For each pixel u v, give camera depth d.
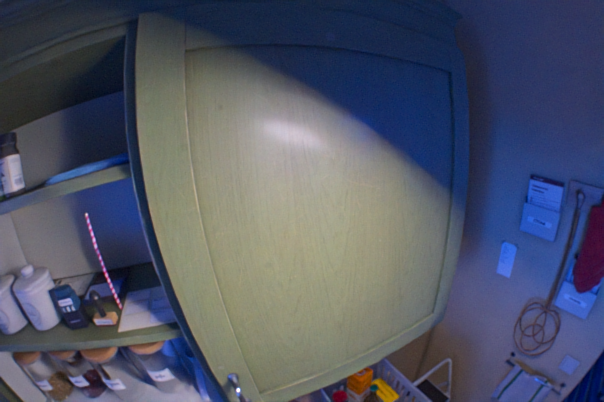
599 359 0.587
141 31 0.191
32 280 0.237
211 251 0.305
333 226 0.377
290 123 0.312
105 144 0.442
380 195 0.403
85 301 0.342
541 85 0.561
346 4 0.307
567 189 0.558
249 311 0.349
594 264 0.412
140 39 0.194
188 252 0.284
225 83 0.264
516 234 0.791
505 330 0.835
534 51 0.533
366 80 0.343
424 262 0.505
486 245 0.941
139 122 0.223
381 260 0.440
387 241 0.435
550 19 0.415
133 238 0.524
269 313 0.365
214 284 0.308
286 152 0.319
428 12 0.371
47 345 0.211
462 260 1.079
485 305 0.954
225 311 0.323
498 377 0.834
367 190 0.389
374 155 0.380
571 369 0.465
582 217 0.507
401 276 0.480
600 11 0.232
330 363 0.460
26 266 0.241
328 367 0.462
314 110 0.321
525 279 0.753
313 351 0.428
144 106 0.221
